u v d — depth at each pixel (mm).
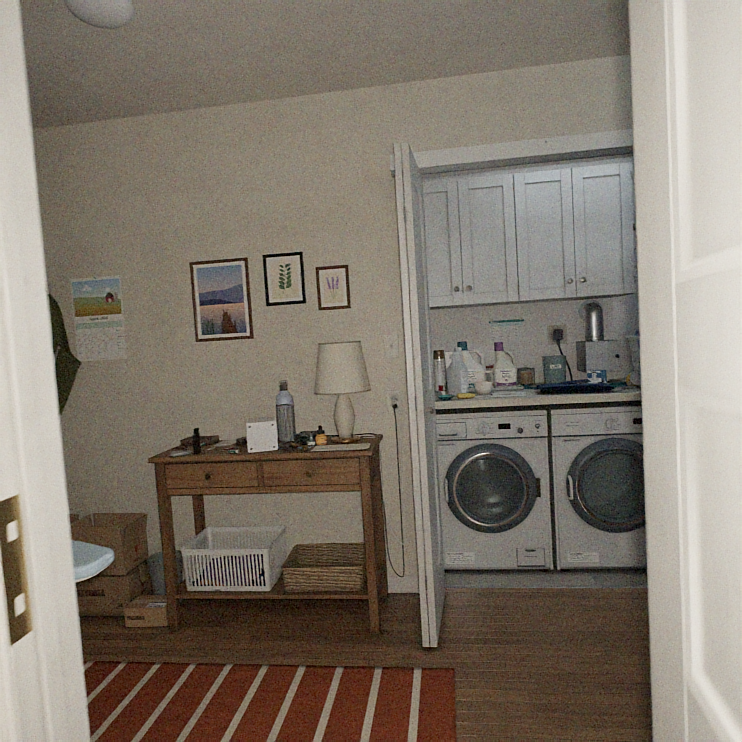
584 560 2823
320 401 2736
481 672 2060
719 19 390
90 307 2859
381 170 2620
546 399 2742
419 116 2580
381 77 2511
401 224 2120
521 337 3476
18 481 749
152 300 2818
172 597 2486
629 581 2708
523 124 2520
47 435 808
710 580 458
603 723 1758
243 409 2793
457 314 3523
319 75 2455
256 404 2782
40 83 2371
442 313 3535
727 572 423
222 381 2797
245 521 2832
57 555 815
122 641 2442
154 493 2889
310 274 2700
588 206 3021
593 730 1730
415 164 2301
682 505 489
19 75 791
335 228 2668
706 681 473
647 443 583
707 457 451
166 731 1841
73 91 2461
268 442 2430
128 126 2772
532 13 2075
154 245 2797
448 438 2864
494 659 2136
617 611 2434
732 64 374
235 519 2839
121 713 1948
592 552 2814
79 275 2862
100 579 2673
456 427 2850
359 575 2403
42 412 801
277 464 2381
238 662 2224
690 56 445
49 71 2276
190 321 2798
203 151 2729
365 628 2424
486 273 3118
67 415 2926
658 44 487
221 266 2749
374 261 2654
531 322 3465
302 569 2427
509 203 3068
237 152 2707
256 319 2752
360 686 2015
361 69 2424
